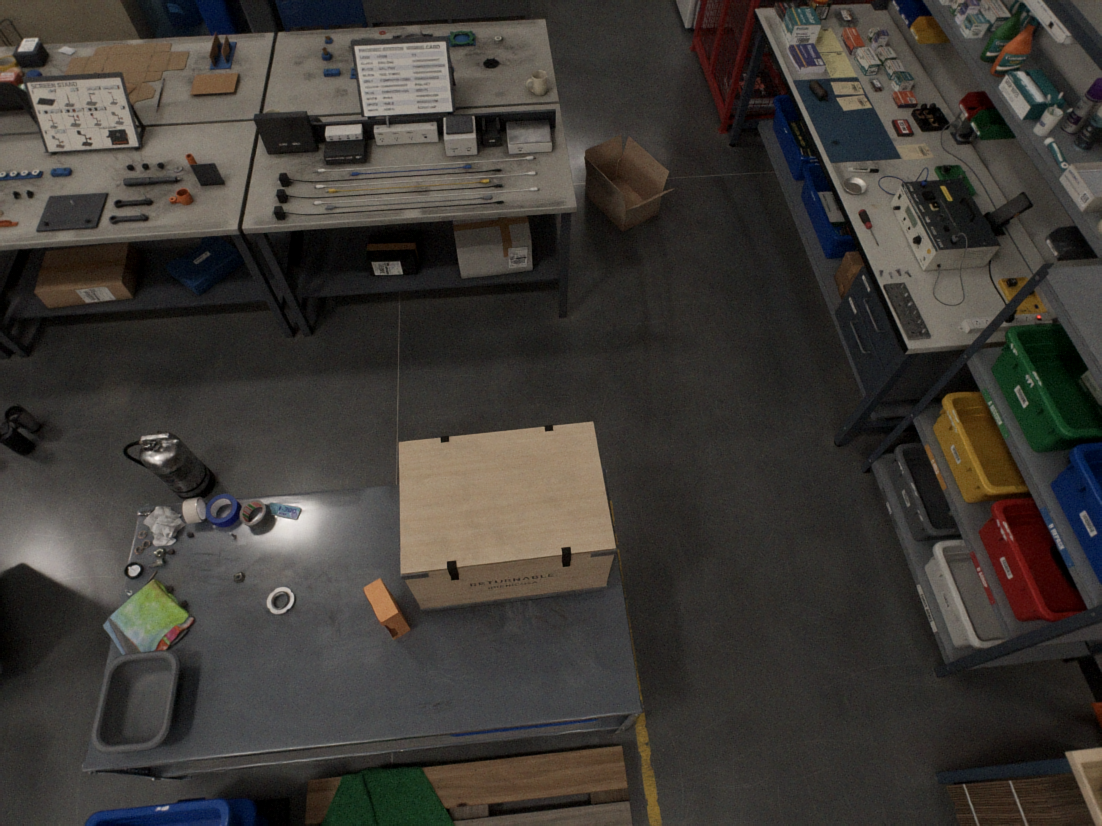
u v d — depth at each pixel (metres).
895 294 2.817
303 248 3.879
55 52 3.716
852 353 3.298
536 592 2.348
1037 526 2.660
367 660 2.343
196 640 2.371
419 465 2.184
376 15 5.069
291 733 2.225
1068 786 2.099
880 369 3.061
